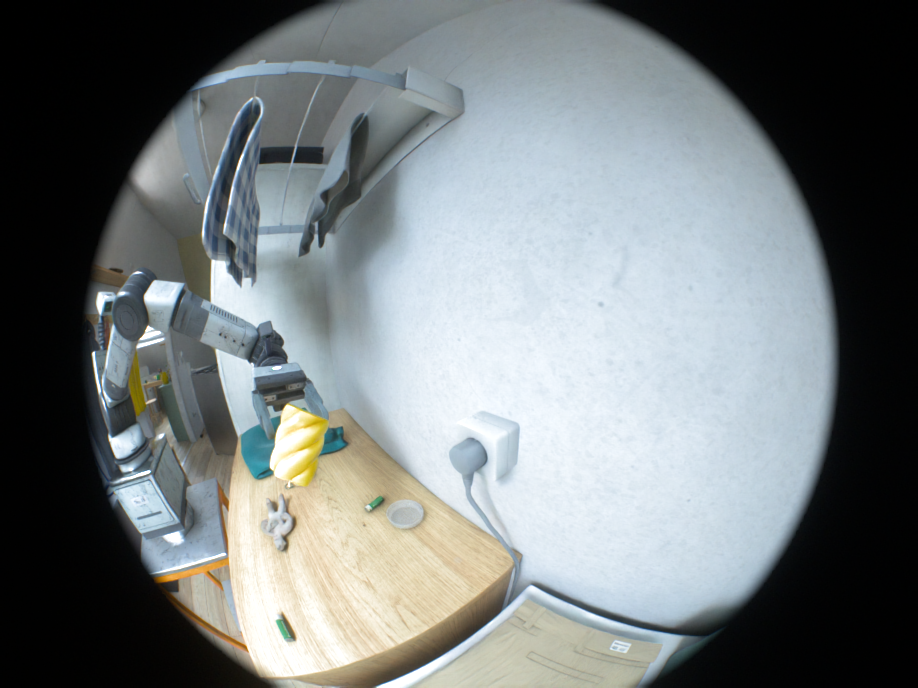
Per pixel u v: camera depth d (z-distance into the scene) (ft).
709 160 0.200
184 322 0.644
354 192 1.048
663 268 0.436
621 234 0.501
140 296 0.320
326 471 1.711
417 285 1.244
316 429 0.868
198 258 5.424
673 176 0.318
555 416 0.776
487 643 0.455
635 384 0.554
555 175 0.586
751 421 0.258
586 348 0.659
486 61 0.527
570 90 0.393
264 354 1.064
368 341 1.900
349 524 1.181
